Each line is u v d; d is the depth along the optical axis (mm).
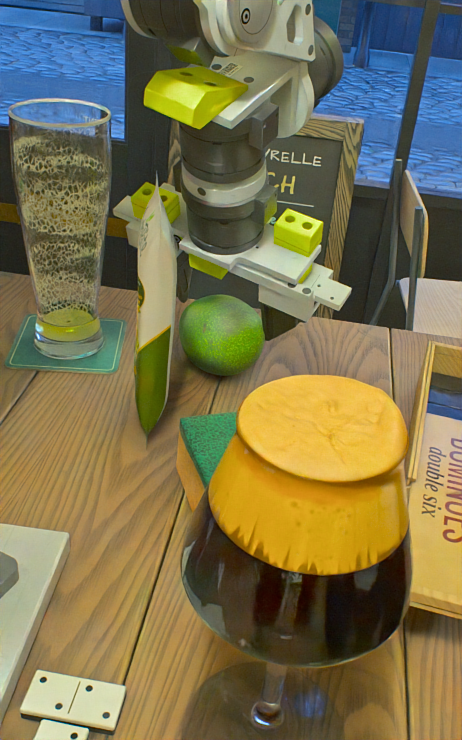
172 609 433
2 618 397
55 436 558
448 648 425
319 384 278
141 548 471
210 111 436
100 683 379
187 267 630
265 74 468
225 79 455
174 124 1980
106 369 638
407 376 673
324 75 514
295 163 1983
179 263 615
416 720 385
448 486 483
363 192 2409
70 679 380
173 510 502
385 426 259
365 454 250
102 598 435
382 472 247
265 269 543
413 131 2286
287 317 576
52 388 610
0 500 496
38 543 445
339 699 392
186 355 671
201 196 507
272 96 499
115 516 493
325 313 2104
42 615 416
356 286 2603
